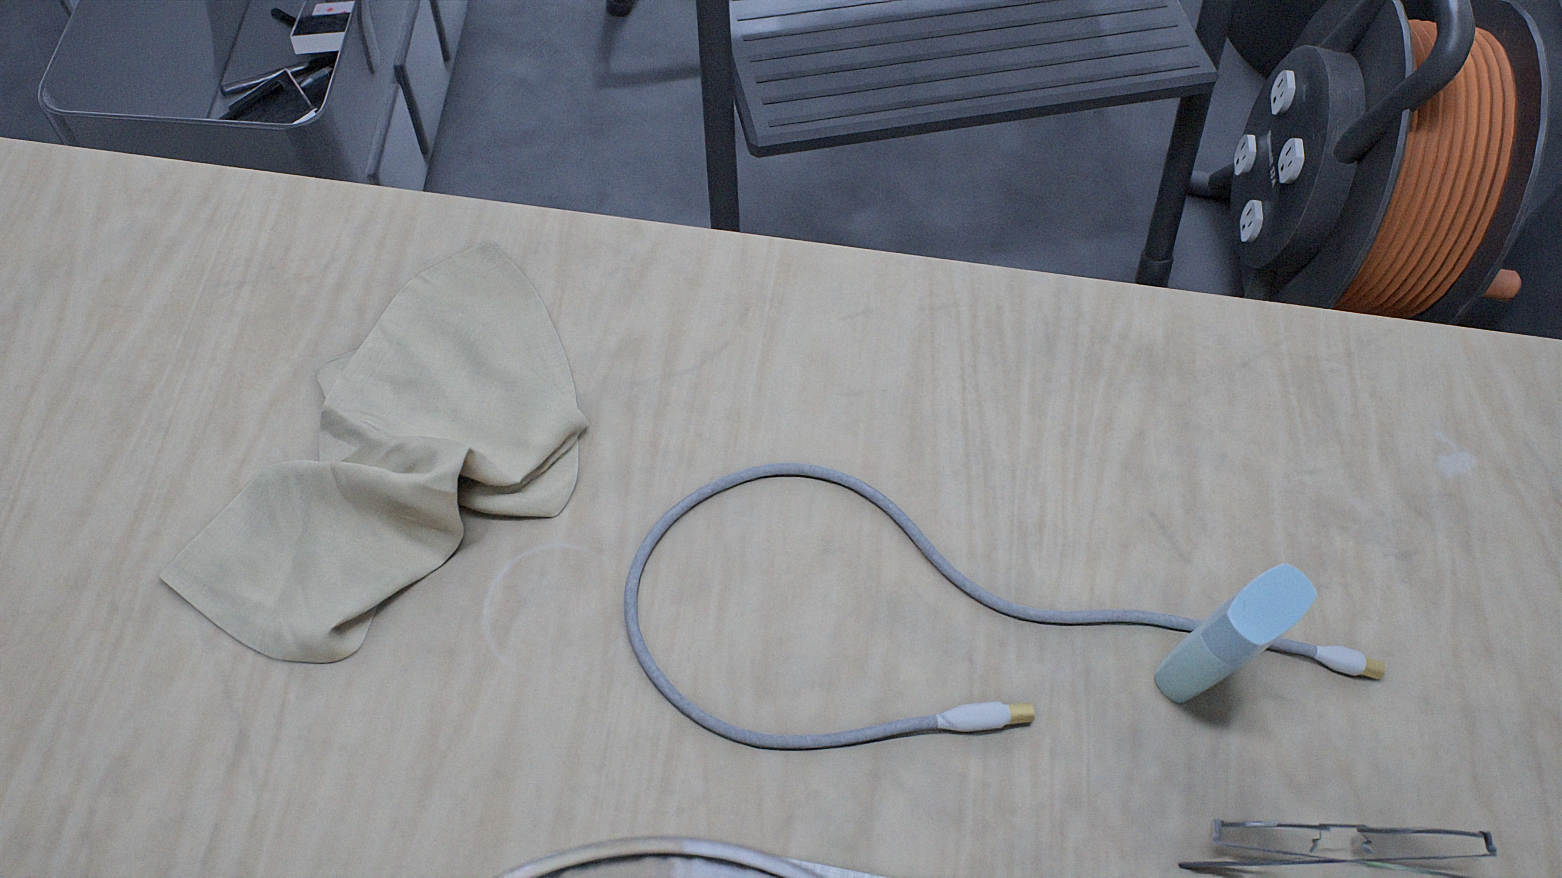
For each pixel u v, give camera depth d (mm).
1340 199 864
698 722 564
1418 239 849
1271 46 1183
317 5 1198
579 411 632
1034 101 867
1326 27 943
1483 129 822
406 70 992
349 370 645
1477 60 841
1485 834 525
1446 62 766
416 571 592
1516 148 821
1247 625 499
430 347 649
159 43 1023
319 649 565
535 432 617
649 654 577
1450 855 524
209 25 1117
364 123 933
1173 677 562
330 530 599
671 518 611
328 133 868
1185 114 953
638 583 596
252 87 1138
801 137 844
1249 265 964
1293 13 1140
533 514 610
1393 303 904
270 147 863
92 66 917
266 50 1168
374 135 958
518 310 675
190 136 857
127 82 973
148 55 1005
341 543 596
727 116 861
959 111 859
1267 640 496
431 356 646
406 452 583
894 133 860
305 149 865
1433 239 850
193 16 1083
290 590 587
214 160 878
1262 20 1178
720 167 887
